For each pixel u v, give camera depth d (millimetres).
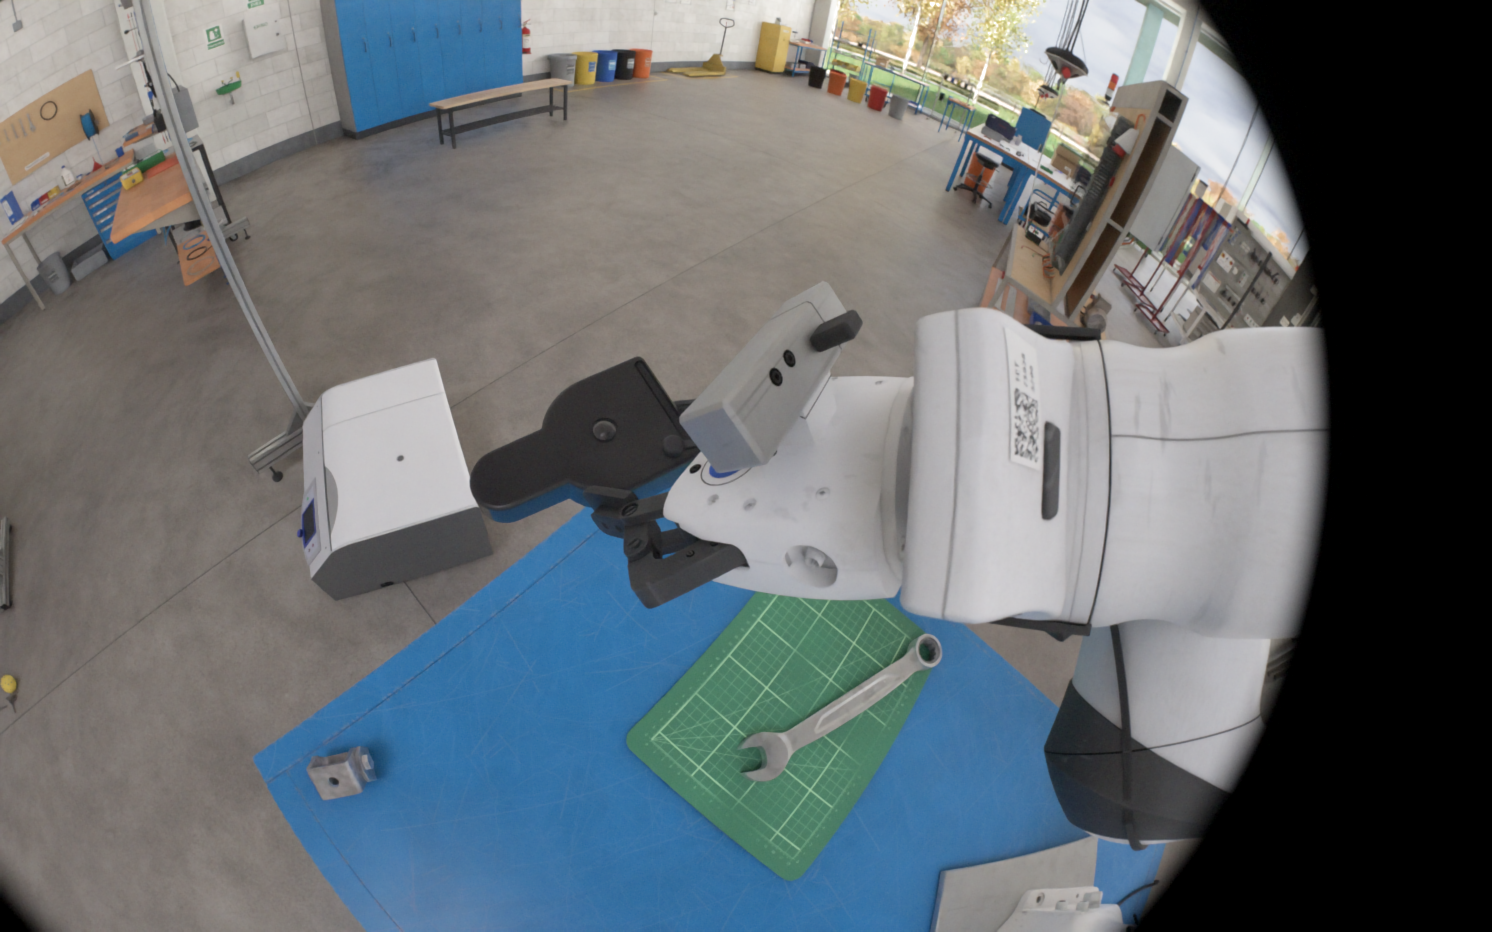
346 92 4038
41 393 1952
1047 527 73
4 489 1466
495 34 4636
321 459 1364
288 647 1268
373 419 1437
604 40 6193
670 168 3753
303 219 3151
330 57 3877
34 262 2654
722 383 155
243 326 2299
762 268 2723
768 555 160
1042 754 300
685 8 6660
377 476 1303
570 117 4784
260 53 3269
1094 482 71
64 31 1661
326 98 4227
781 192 3591
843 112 6706
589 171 3620
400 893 264
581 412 288
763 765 340
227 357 2133
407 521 1216
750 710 380
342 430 1405
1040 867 206
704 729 370
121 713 992
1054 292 1714
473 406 1943
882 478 129
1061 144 5913
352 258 2719
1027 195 5495
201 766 961
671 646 426
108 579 1300
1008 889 204
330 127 4497
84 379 2033
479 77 4928
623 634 434
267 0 2998
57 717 889
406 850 291
